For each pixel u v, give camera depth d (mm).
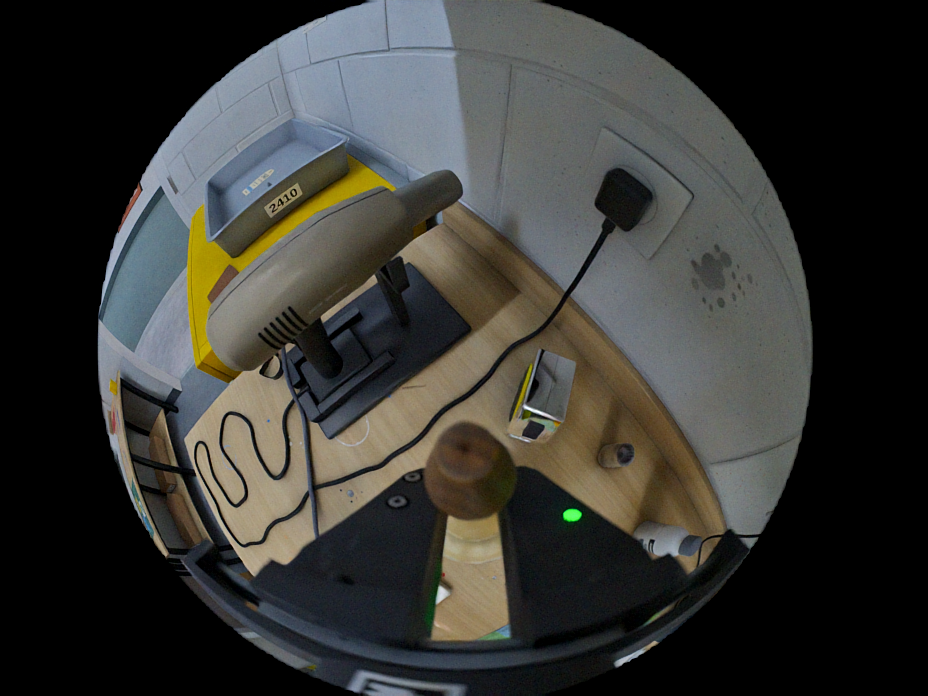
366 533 66
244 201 440
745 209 79
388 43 184
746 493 151
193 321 346
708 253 137
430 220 512
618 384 325
